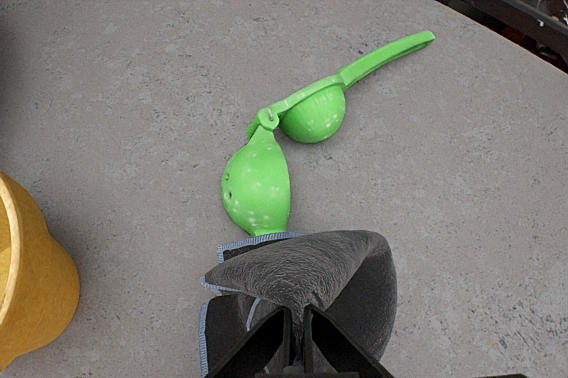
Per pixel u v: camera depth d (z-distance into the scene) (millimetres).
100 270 254
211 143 294
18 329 152
